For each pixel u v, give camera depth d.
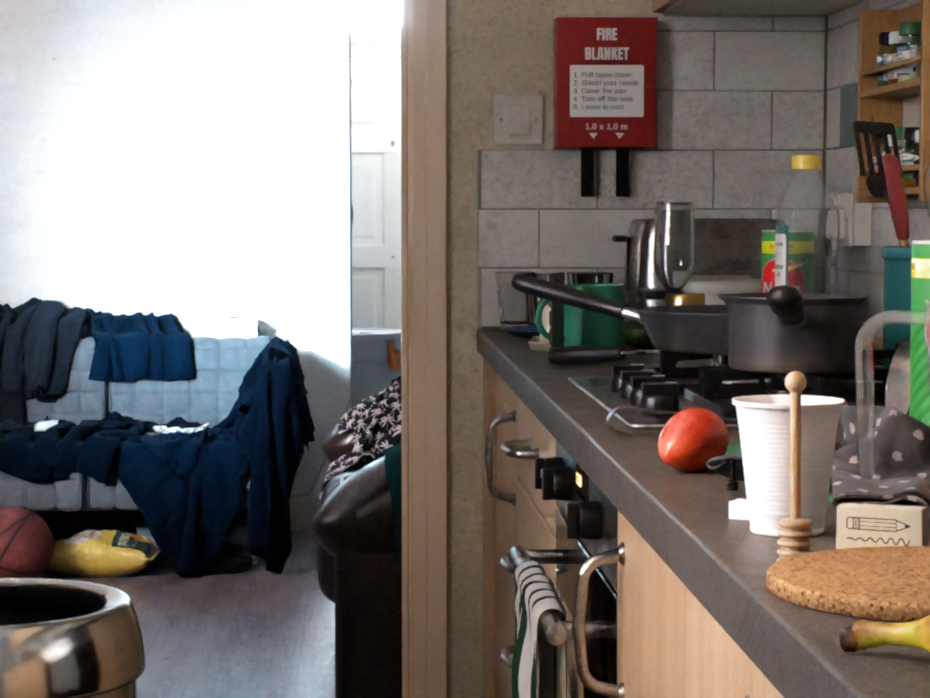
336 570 4.182
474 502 3.674
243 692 4.891
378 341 9.902
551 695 2.234
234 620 5.753
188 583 6.327
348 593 4.167
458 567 3.680
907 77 2.947
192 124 7.241
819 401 1.344
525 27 3.625
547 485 2.356
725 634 1.378
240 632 5.588
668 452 1.612
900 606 1.033
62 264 7.249
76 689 2.454
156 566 6.632
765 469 1.303
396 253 11.950
